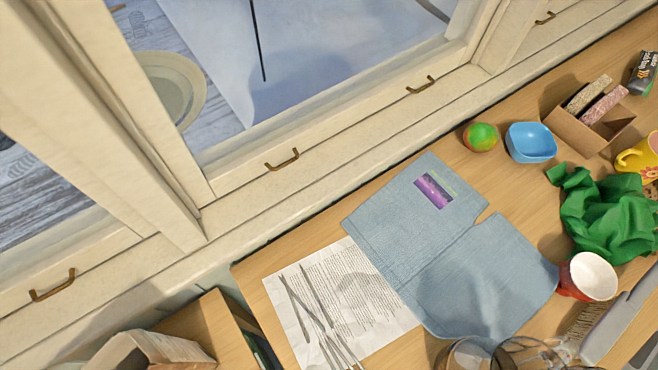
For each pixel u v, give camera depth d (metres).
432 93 0.749
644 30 1.037
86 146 0.301
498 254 0.695
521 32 0.675
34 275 0.489
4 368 0.487
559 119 0.811
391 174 0.780
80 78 0.290
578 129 0.786
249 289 0.655
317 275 0.670
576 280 0.636
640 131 0.853
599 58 0.974
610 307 0.600
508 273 0.677
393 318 0.636
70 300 0.533
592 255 0.620
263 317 0.632
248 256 0.722
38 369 0.488
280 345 0.611
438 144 0.822
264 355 1.191
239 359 0.652
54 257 0.501
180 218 0.476
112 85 0.341
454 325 0.629
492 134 0.747
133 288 0.545
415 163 0.792
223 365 0.647
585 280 0.636
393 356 0.606
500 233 0.716
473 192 0.760
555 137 0.839
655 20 1.061
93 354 0.642
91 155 0.311
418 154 0.807
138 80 0.353
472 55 0.781
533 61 0.802
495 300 0.652
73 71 0.277
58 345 0.503
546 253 0.700
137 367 0.515
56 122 0.268
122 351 0.445
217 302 0.700
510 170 0.792
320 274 0.671
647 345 1.208
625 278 0.679
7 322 0.516
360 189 0.761
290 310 0.639
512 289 0.662
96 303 0.532
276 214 0.608
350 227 0.715
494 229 0.720
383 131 0.698
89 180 0.415
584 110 0.876
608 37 1.018
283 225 0.605
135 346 0.468
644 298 0.594
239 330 0.676
